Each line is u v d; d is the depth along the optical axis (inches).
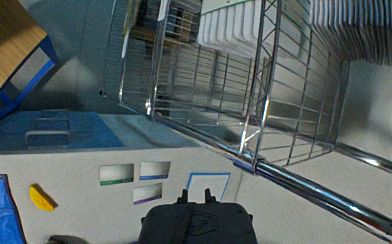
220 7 16.99
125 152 22.03
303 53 25.21
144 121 46.42
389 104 15.22
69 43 42.00
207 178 30.58
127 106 28.76
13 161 15.18
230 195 35.91
